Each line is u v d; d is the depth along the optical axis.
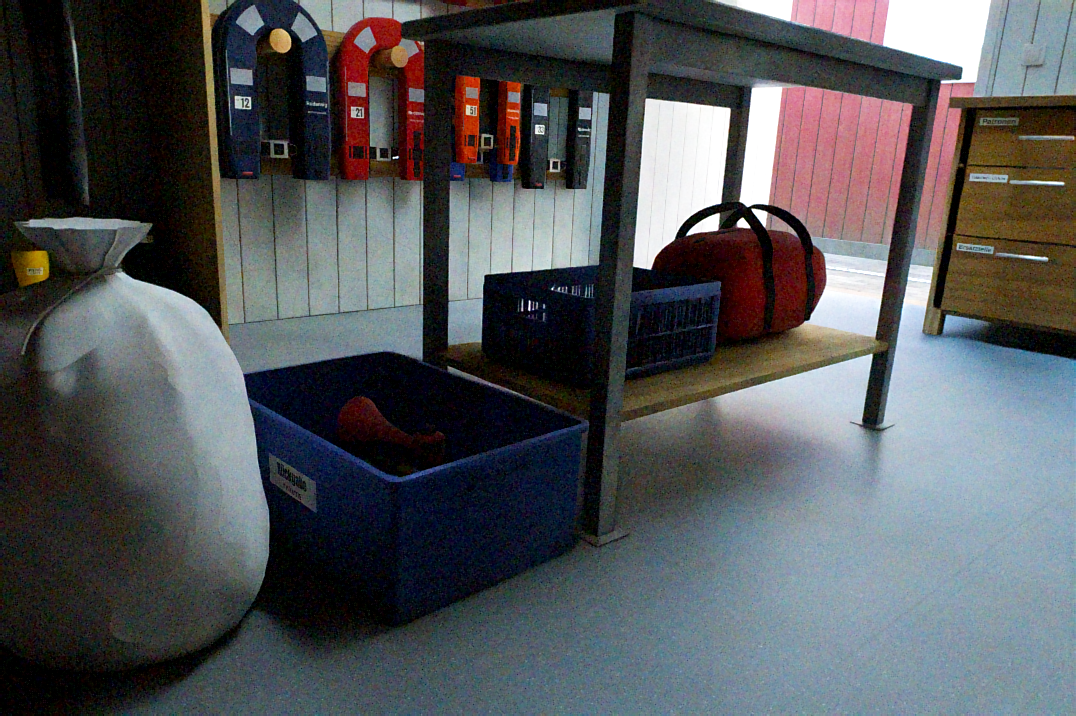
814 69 1.448
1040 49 3.264
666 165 3.855
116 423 0.848
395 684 0.944
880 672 1.007
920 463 1.736
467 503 1.091
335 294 3.001
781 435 1.877
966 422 2.037
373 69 2.870
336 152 2.874
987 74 3.420
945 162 5.212
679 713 0.916
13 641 0.915
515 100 3.154
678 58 1.201
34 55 1.940
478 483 1.089
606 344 1.240
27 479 0.836
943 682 0.993
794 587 1.202
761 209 1.860
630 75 1.129
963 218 2.978
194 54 2.059
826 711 0.931
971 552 1.338
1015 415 2.115
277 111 2.699
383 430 1.214
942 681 0.995
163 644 0.914
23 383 0.844
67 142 1.852
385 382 1.628
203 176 2.136
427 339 1.632
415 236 3.177
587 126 3.524
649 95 1.896
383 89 2.940
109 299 0.908
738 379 1.521
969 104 2.871
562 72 1.703
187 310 0.950
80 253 0.908
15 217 2.272
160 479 0.866
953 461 1.757
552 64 1.680
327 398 1.542
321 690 0.928
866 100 5.547
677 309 1.532
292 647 1.005
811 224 5.995
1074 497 1.588
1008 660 1.044
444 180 1.549
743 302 1.687
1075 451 1.856
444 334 1.635
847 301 3.816
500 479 1.116
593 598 1.147
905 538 1.378
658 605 1.137
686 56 1.212
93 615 0.868
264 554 1.020
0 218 2.249
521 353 1.510
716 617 1.113
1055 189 2.740
